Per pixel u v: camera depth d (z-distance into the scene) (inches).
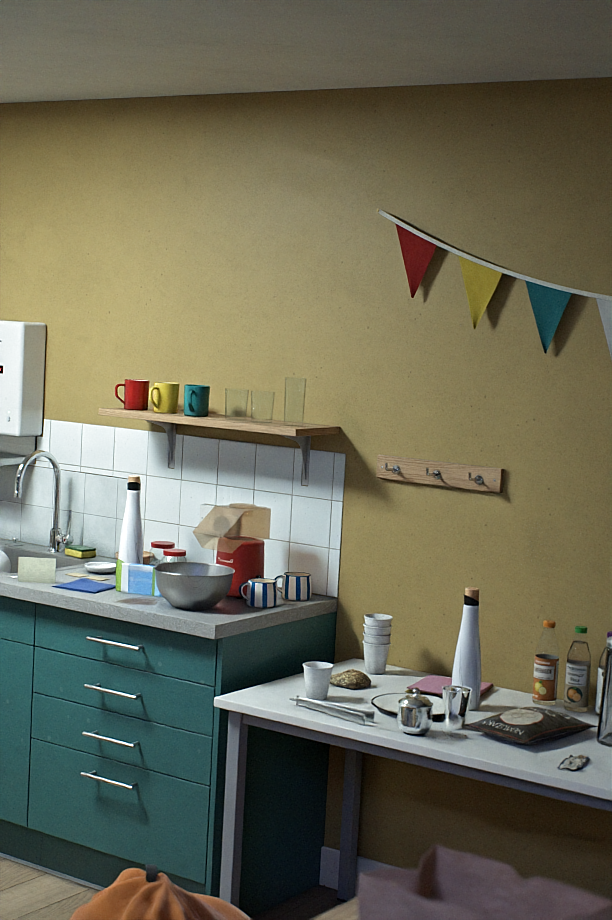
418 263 180.83
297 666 184.74
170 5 140.68
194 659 174.53
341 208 187.86
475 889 75.93
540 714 157.01
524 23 140.22
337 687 173.35
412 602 184.57
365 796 189.54
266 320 194.90
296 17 143.21
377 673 180.38
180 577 176.14
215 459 200.23
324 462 190.66
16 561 214.93
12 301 219.80
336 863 191.73
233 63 172.34
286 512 194.22
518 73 168.66
